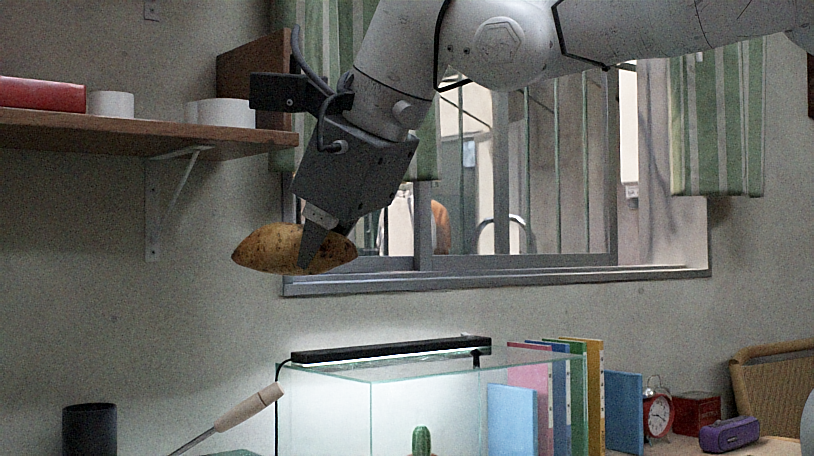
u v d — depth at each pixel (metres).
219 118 1.186
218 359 1.387
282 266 0.782
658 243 2.320
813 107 2.521
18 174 1.211
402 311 1.614
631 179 2.533
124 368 1.295
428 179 1.570
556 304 1.867
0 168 1.197
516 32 0.662
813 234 2.538
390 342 1.595
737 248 2.295
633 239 6.053
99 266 1.276
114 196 1.292
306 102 0.763
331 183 0.722
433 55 0.707
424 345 1.515
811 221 2.533
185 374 1.353
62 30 1.253
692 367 2.160
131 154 1.286
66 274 1.247
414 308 1.631
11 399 1.198
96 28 1.283
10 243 1.203
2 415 1.191
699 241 2.221
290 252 0.775
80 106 1.032
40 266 1.226
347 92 0.716
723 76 2.062
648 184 2.346
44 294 1.228
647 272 2.051
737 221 2.298
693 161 2.097
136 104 1.316
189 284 1.361
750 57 2.138
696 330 2.174
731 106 2.052
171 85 1.351
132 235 1.308
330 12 1.373
